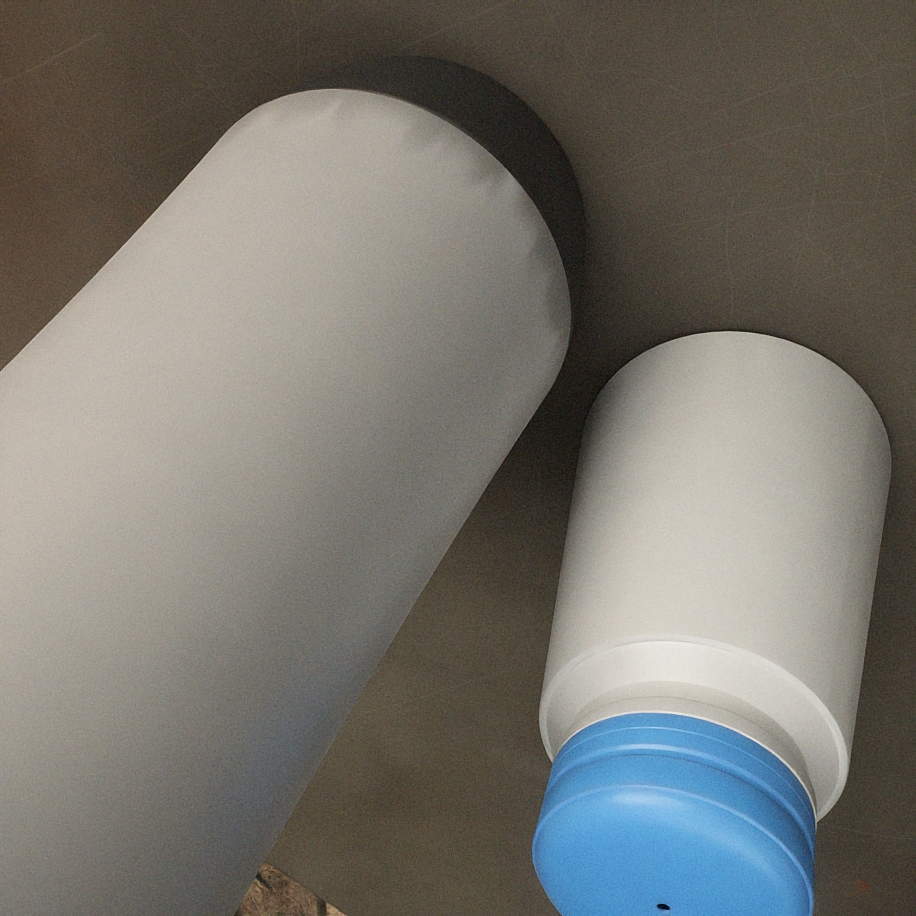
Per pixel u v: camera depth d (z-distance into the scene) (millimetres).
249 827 131
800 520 193
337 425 150
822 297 223
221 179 179
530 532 274
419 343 166
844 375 227
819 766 176
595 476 217
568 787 164
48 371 146
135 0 227
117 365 145
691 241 223
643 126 213
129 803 115
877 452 223
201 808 122
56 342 153
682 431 209
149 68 234
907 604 257
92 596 122
